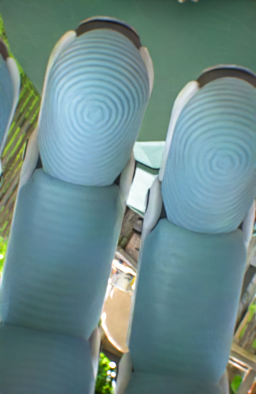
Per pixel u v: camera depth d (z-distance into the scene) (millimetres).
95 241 123
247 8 1076
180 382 120
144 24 1099
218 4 1085
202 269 117
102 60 107
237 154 104
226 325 121
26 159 125
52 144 117
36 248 123
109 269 128
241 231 120
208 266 117
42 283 123
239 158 104
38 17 1133
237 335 7805
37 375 120
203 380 122
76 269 123
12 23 1139
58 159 118
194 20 1086
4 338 125
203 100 104
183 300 118
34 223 123
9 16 1143
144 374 122
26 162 124
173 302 119
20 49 1126
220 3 1085
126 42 110
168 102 1064
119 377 126
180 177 110
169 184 114
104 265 126
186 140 105
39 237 123
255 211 122
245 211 116
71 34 111
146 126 1061
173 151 109
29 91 5815
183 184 111
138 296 123
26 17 1137
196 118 104
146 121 1063
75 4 1127
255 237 6616
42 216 122
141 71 110
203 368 121
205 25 1081
